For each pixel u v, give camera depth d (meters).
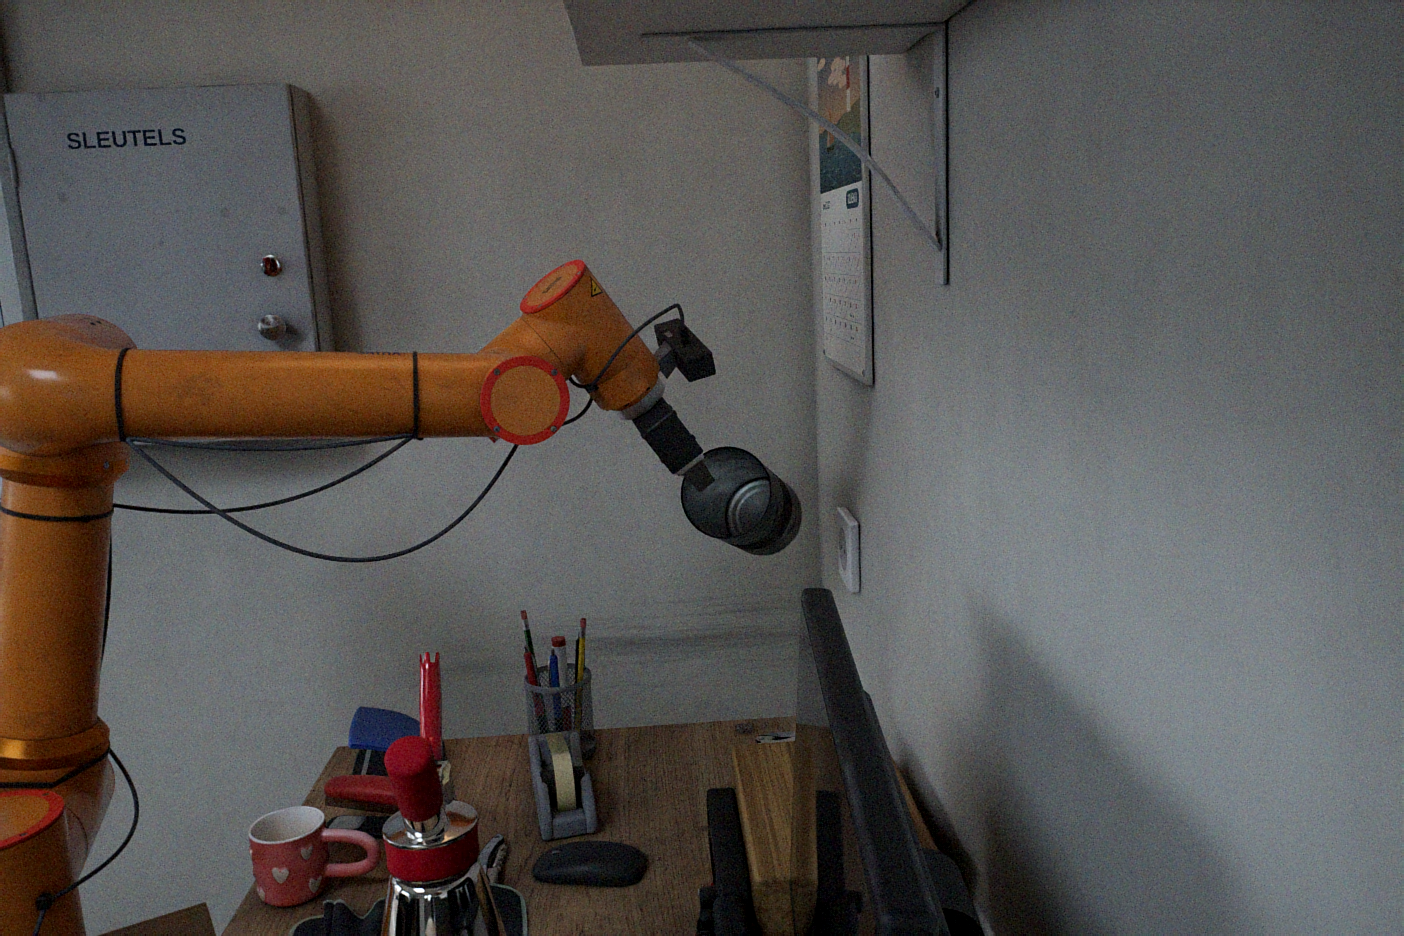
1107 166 0.550
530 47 1.449
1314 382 0.389
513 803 1.241
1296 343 0.399
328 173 1.464
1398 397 0.346
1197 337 0.470
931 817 1.001
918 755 1.040
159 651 1.572
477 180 1.476
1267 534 0.425
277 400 0.925
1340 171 0.368
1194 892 0.501
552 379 0.988
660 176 1.488
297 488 1.539
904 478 1.033
